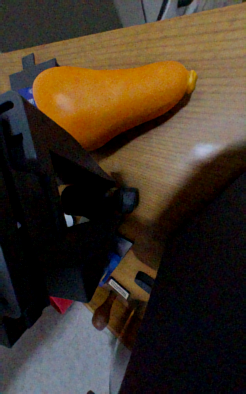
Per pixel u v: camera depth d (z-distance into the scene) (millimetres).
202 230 70
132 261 179
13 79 144
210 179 90
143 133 103
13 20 200
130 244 156
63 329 208
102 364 185
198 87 75
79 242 58
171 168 102
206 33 66
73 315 229
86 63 105
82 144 92
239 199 58
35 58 131
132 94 66
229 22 61
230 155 80
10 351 173
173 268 71
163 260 95
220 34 64
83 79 62
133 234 156
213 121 78
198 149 87
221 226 56
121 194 98
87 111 70
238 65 64
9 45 265
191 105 80
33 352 178
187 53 72
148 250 153
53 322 213
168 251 101
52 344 190
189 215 109
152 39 78
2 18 202
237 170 81
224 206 66
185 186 101
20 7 175
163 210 120
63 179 71
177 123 88
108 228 74
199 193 98
